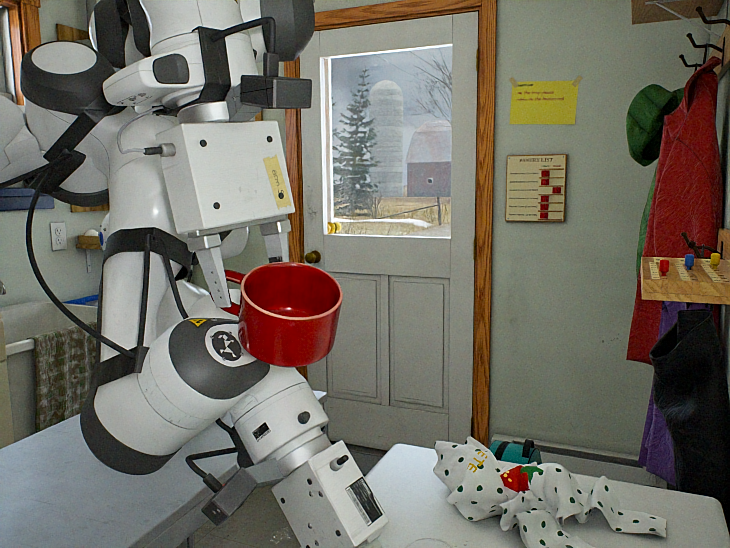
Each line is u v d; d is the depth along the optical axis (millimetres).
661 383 1344
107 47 905
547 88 2439
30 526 753
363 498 576
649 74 2288
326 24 2768
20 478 877
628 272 2410
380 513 576
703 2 1850
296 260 2997
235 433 626
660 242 1712
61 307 581
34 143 720
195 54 493
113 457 562
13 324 2211
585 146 2411
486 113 2533
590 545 753
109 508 793
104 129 713
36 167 745
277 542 2226
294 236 2983
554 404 2598
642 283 950
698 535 779
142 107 1006
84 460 933
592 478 931
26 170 741
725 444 1232
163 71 475
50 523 759
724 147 1679
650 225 1797
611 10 2310
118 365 573
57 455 951
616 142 2365
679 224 1675
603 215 2419
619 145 2362
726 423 1227
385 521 574
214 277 532
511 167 2521
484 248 2613
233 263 3170
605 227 2422
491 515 807
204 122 514
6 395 1617
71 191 780
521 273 2579
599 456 2547
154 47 514
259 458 597
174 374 524
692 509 841
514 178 2522
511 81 2490
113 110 703
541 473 810
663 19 2040
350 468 587
